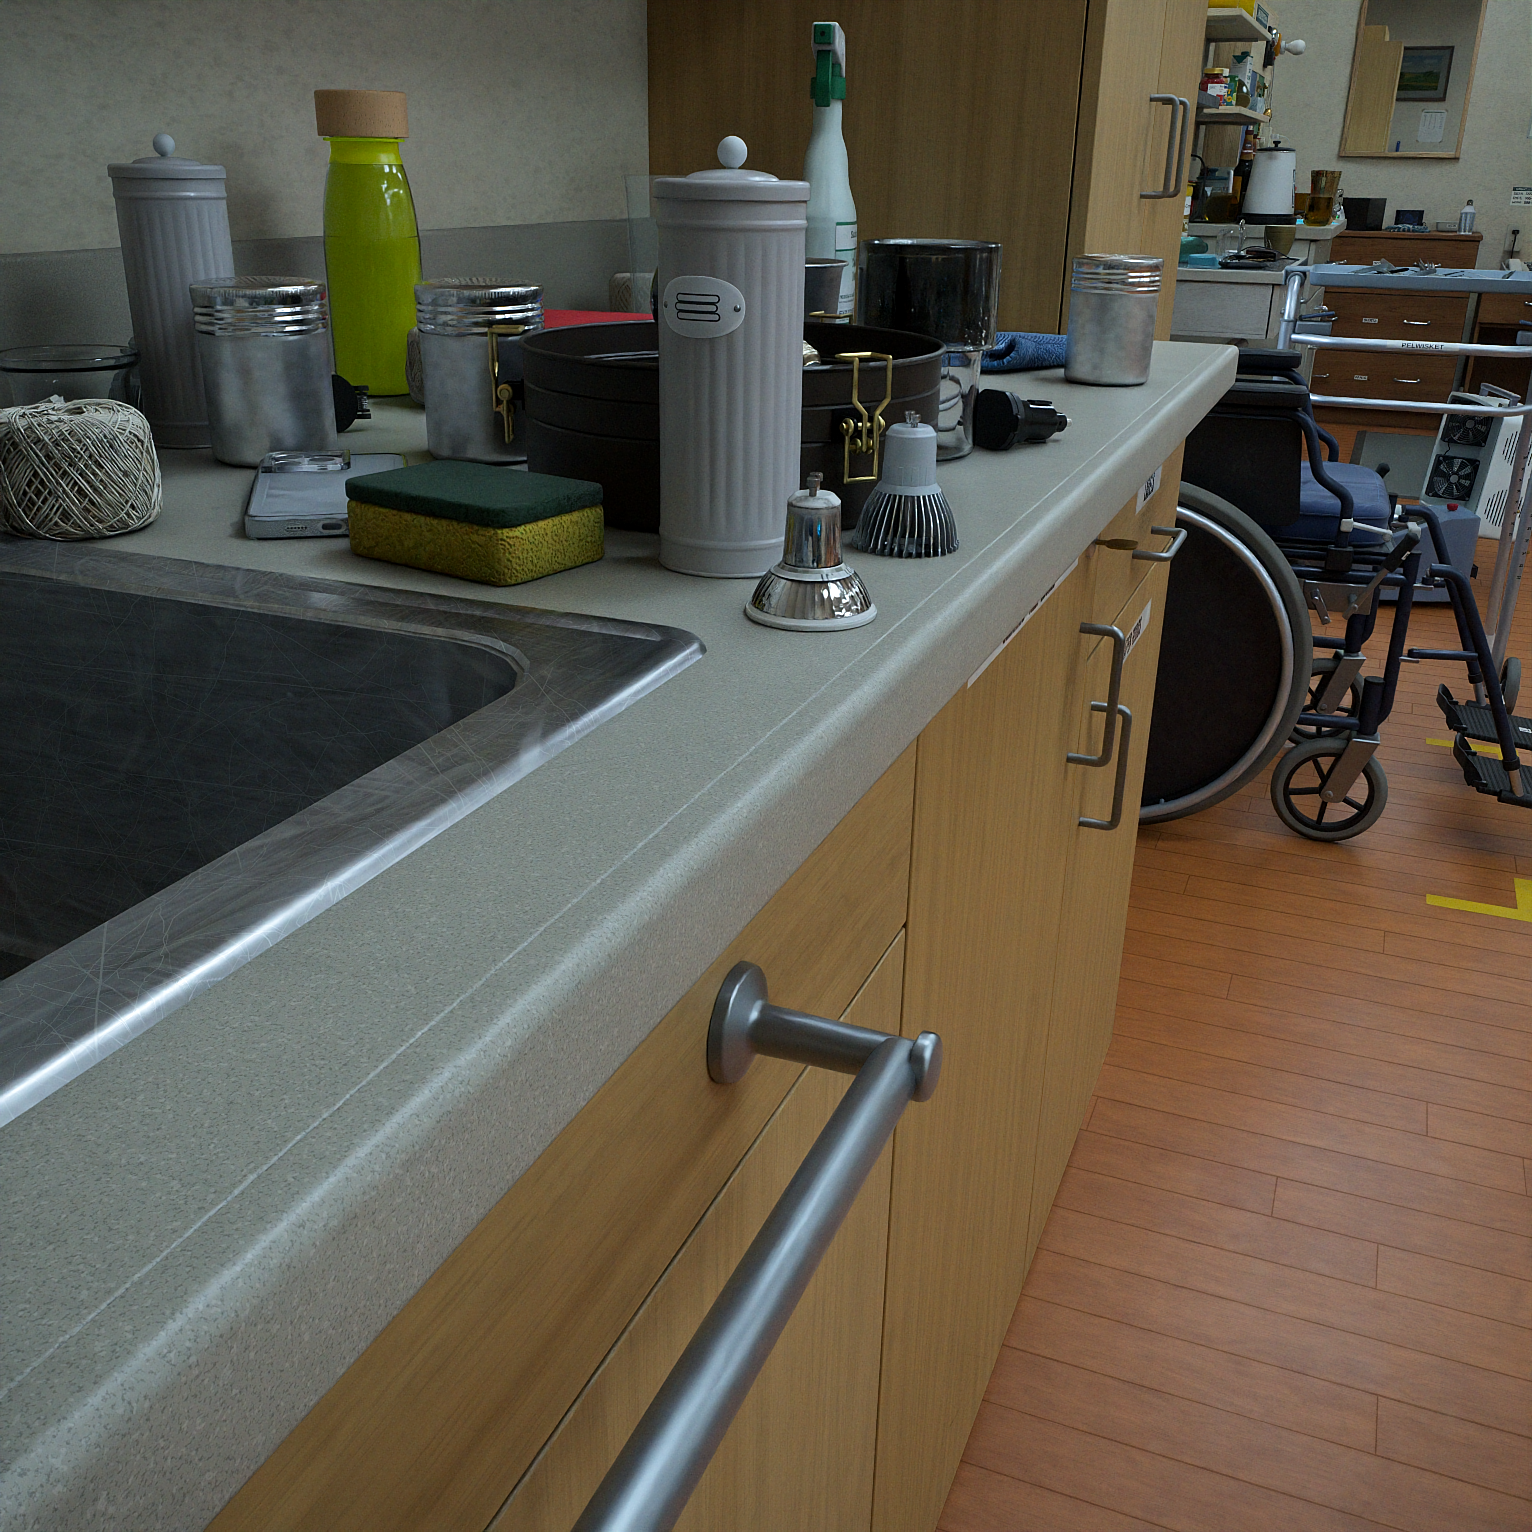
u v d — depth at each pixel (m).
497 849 0.368
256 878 0.346
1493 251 6.641
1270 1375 1.413
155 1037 0.287
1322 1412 1.372
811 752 0.440
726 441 0.589
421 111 1.236
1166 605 2.410
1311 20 6.597
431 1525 0.378
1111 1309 1.492
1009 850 0.965
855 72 1.497
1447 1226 1.617
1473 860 2.480
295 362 0.789
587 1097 0.329
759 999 0.520
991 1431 1.345
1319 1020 2.005
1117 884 1.562
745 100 1.548
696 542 0.607
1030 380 1.187
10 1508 0.191
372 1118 0.264
